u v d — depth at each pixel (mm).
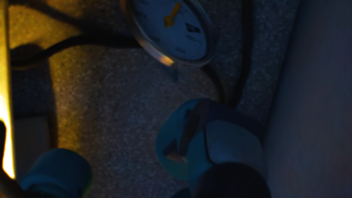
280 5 518
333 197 508
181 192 292
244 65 543
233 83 562
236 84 564
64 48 472
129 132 571
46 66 502
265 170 216
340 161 494
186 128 248
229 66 548
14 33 474
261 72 562
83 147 570
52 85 516
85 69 513
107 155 584
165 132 268
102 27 490
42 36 482
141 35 413
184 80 546
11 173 396
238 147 217
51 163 281
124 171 603
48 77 509
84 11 477
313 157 538
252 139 228
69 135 556
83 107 539
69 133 554
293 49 559
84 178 286
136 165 602
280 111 595
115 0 477
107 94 536
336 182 502
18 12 463
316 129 529
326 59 504
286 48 550
